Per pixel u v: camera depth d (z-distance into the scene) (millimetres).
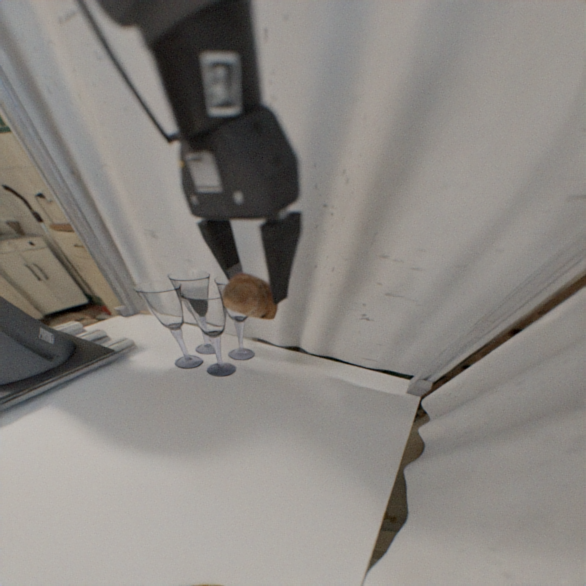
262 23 190
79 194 409
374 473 272
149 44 99
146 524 231
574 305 189
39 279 2018
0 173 1607
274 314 238
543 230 211
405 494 486
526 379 193
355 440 308
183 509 242
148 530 227
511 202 204
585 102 156
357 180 235
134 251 465
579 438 124
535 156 180
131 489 258
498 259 240
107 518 235
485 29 152
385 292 313
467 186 208
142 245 447
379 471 274
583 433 123
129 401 365
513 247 228
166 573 201
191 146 133
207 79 102
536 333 214
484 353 1057
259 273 384
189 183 157
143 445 302
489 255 241
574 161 177
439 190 218
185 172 151
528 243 221
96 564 206
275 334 474
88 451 295
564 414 138
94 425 328
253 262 373
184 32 92
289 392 381
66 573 201
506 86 164
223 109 111
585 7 135
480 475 174
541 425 146
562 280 208
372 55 179
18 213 1882
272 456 290
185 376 414
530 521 129
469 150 192
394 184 226
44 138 350
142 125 283
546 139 173
